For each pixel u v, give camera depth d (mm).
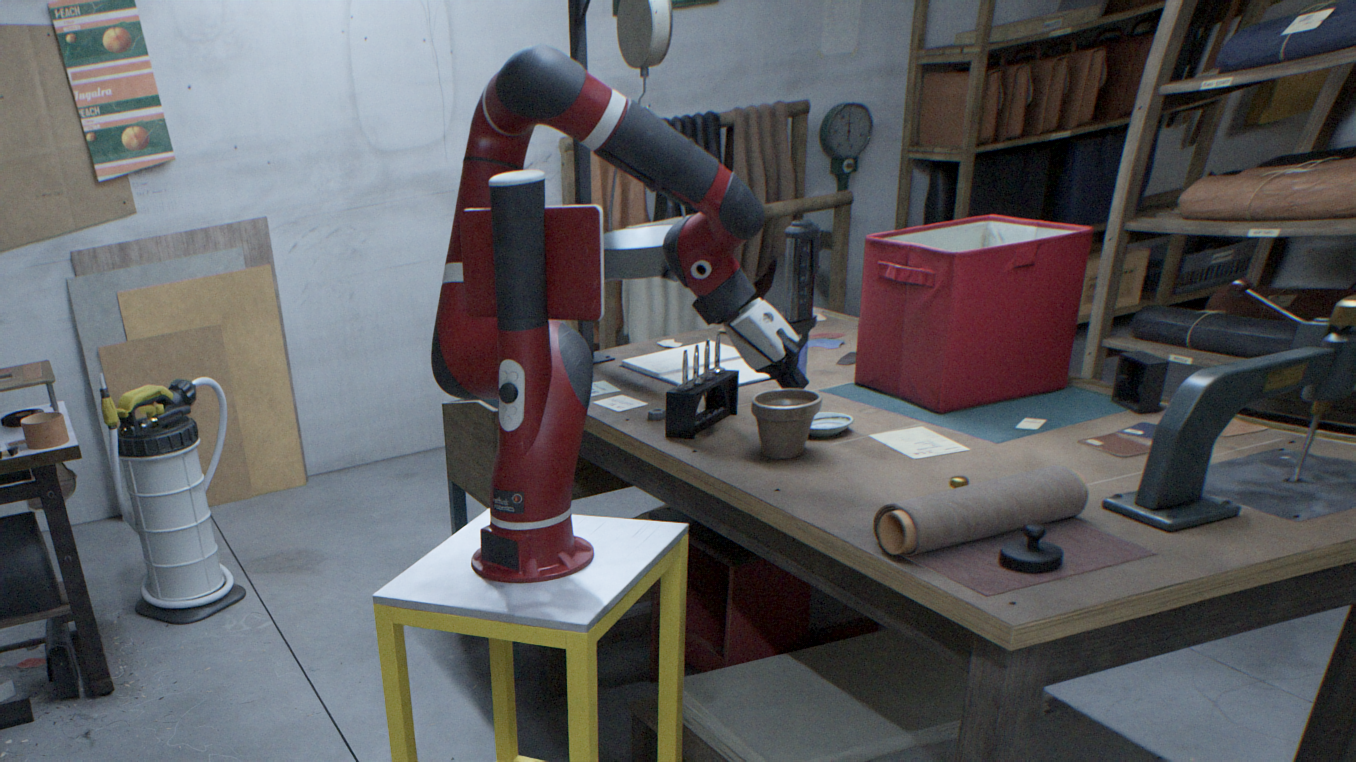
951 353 2108
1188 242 5715
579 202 2652
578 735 1941
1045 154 5018
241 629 3901
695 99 4893
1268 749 2589
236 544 4604
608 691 3209
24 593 3399
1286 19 3153
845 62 4968
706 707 2550
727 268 2051
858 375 2363
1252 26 3219
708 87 4882
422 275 4957
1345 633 1783
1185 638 1636
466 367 2007
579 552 2047
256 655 3712
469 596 1979
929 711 2418
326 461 5226
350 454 5239
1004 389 2166
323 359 5016
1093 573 1554
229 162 4575
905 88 5083
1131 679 2908
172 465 3807
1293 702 2729
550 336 1915
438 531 4425
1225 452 1846
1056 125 4918
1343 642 1789
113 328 4716
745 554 2682
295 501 4953
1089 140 5132
